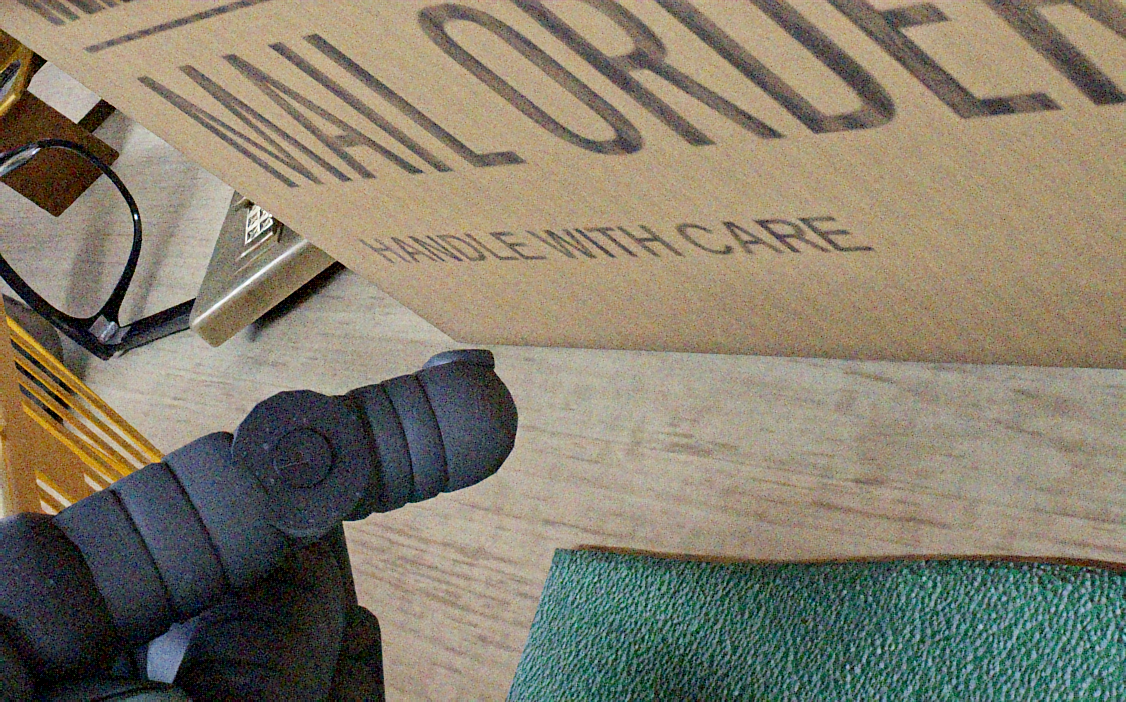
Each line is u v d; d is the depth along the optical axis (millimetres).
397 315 441
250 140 351
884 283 273
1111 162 213
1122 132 206
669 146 266
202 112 350
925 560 267
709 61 237
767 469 309
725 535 308
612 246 311
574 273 332
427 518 379
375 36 281
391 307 446
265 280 473
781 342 314
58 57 360
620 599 312
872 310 284
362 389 227
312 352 463
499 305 369
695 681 288
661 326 335
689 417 334
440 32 268
